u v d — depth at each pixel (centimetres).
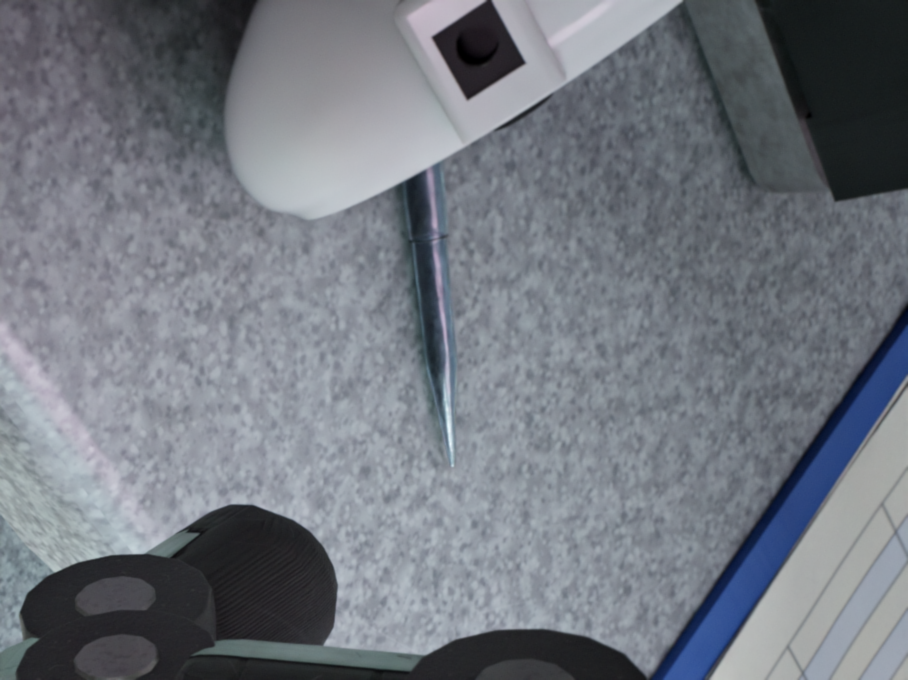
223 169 33.6
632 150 40.2
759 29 39.2
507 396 39.3
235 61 30.6
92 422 32.8
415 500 38.2
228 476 35.0
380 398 37.0
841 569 47.3
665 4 26.8
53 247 31.7
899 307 47.3
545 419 40.1
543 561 40.9
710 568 44.6
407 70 26.8
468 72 26.3
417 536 38.4
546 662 18.1
